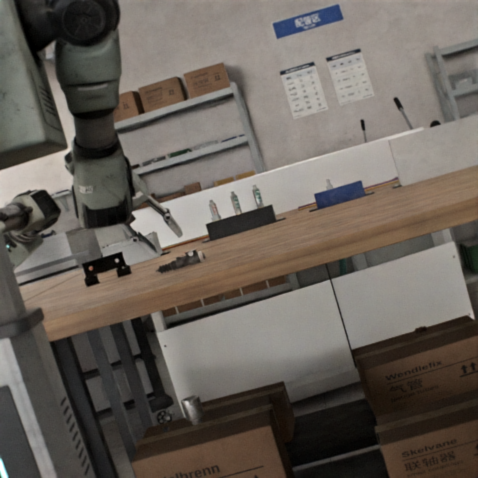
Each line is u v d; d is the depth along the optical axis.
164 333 3.514
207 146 6.513
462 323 2.577
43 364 0.913
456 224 1.460
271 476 1.865
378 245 1.473
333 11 6.731
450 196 1.626
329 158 3.414
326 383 3.568
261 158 6.898
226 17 6.795
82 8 1.050
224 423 1.974
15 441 0.892
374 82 6.772
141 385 3.015
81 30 1.068
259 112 6.860
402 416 2.003
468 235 6.849
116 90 1.156
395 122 6.794
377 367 2.394
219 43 6.822
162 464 1.868
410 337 2.608
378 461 2.130
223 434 1.885
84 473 0.936
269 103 6.847
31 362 0.902
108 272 2.492
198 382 3.538
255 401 2.093
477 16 6.657
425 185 2.173
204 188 6.954
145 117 6.453
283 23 6.768
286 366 3.562
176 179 6.962
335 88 6.796
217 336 3.532
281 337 3.553
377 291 3.573
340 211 2.139
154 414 4.143
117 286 1.850
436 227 1.463
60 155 7.005
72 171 1.518
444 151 2.418
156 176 6.970
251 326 3.541
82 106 1.152
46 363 0.927
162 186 6.976
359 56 6.756
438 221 1.462
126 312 1.516
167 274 1.773
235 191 3.396
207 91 6.474
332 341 3.571
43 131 0.994
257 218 2.507
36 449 0.896
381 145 3.428
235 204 2.524
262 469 1.864
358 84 6.780
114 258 2.112
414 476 1.850
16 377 0.890
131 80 6.901
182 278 1.577
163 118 6.862
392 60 6.743
